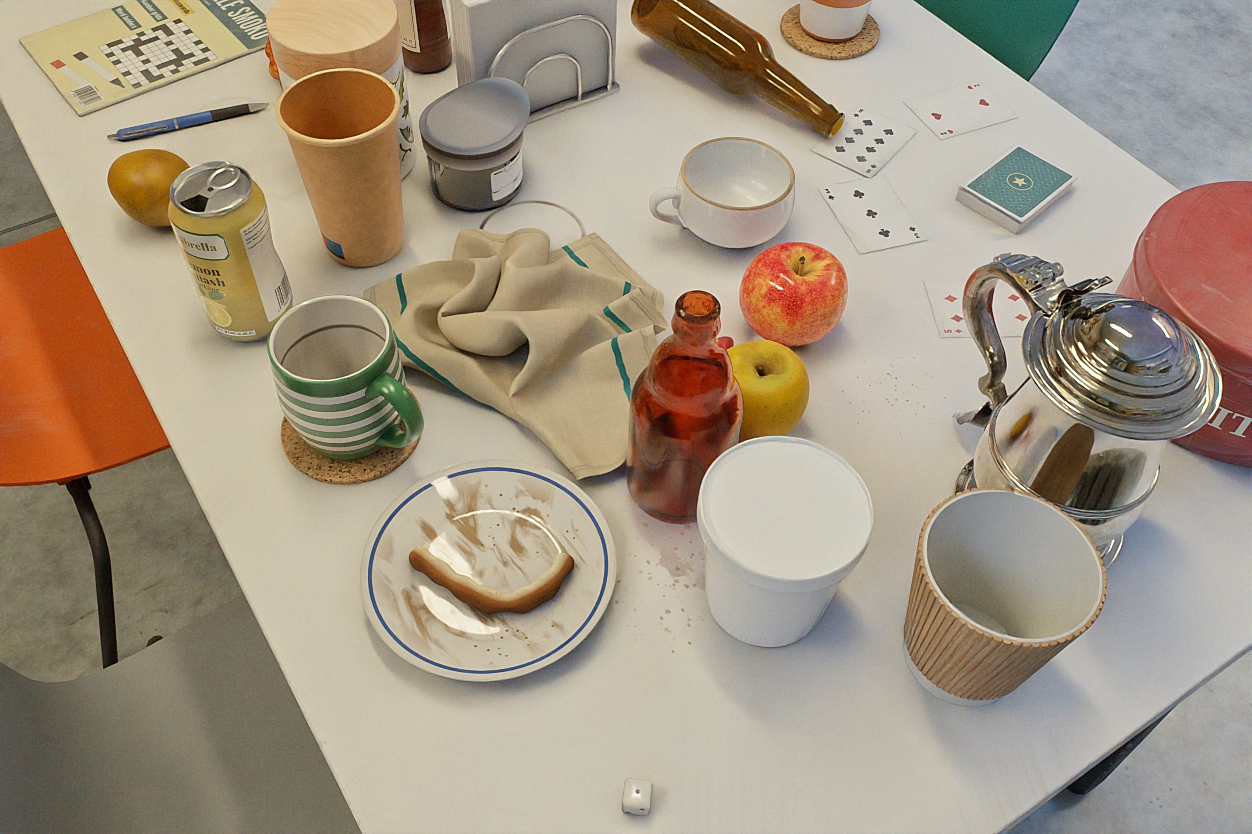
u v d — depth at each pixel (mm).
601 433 813
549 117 1045
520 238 917
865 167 1011
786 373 774
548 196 976
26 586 1552
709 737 676
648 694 692
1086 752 677
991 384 766
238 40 1098
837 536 647
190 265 800
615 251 936
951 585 720
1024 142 1042
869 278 925
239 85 1061
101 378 1226
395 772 657
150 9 1126
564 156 1010
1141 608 739
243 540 752
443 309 828
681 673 701
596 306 884
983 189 974
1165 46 2454
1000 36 1402
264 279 817
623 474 794
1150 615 736
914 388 852
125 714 970
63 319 1279
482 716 680
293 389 723
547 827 640
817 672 704
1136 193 1002
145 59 1074
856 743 676
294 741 980
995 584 711
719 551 638
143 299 886
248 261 795
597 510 753
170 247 923
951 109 1070
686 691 694
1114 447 654
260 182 976
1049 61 2406
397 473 789
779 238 951
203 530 1617
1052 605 673
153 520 1625
